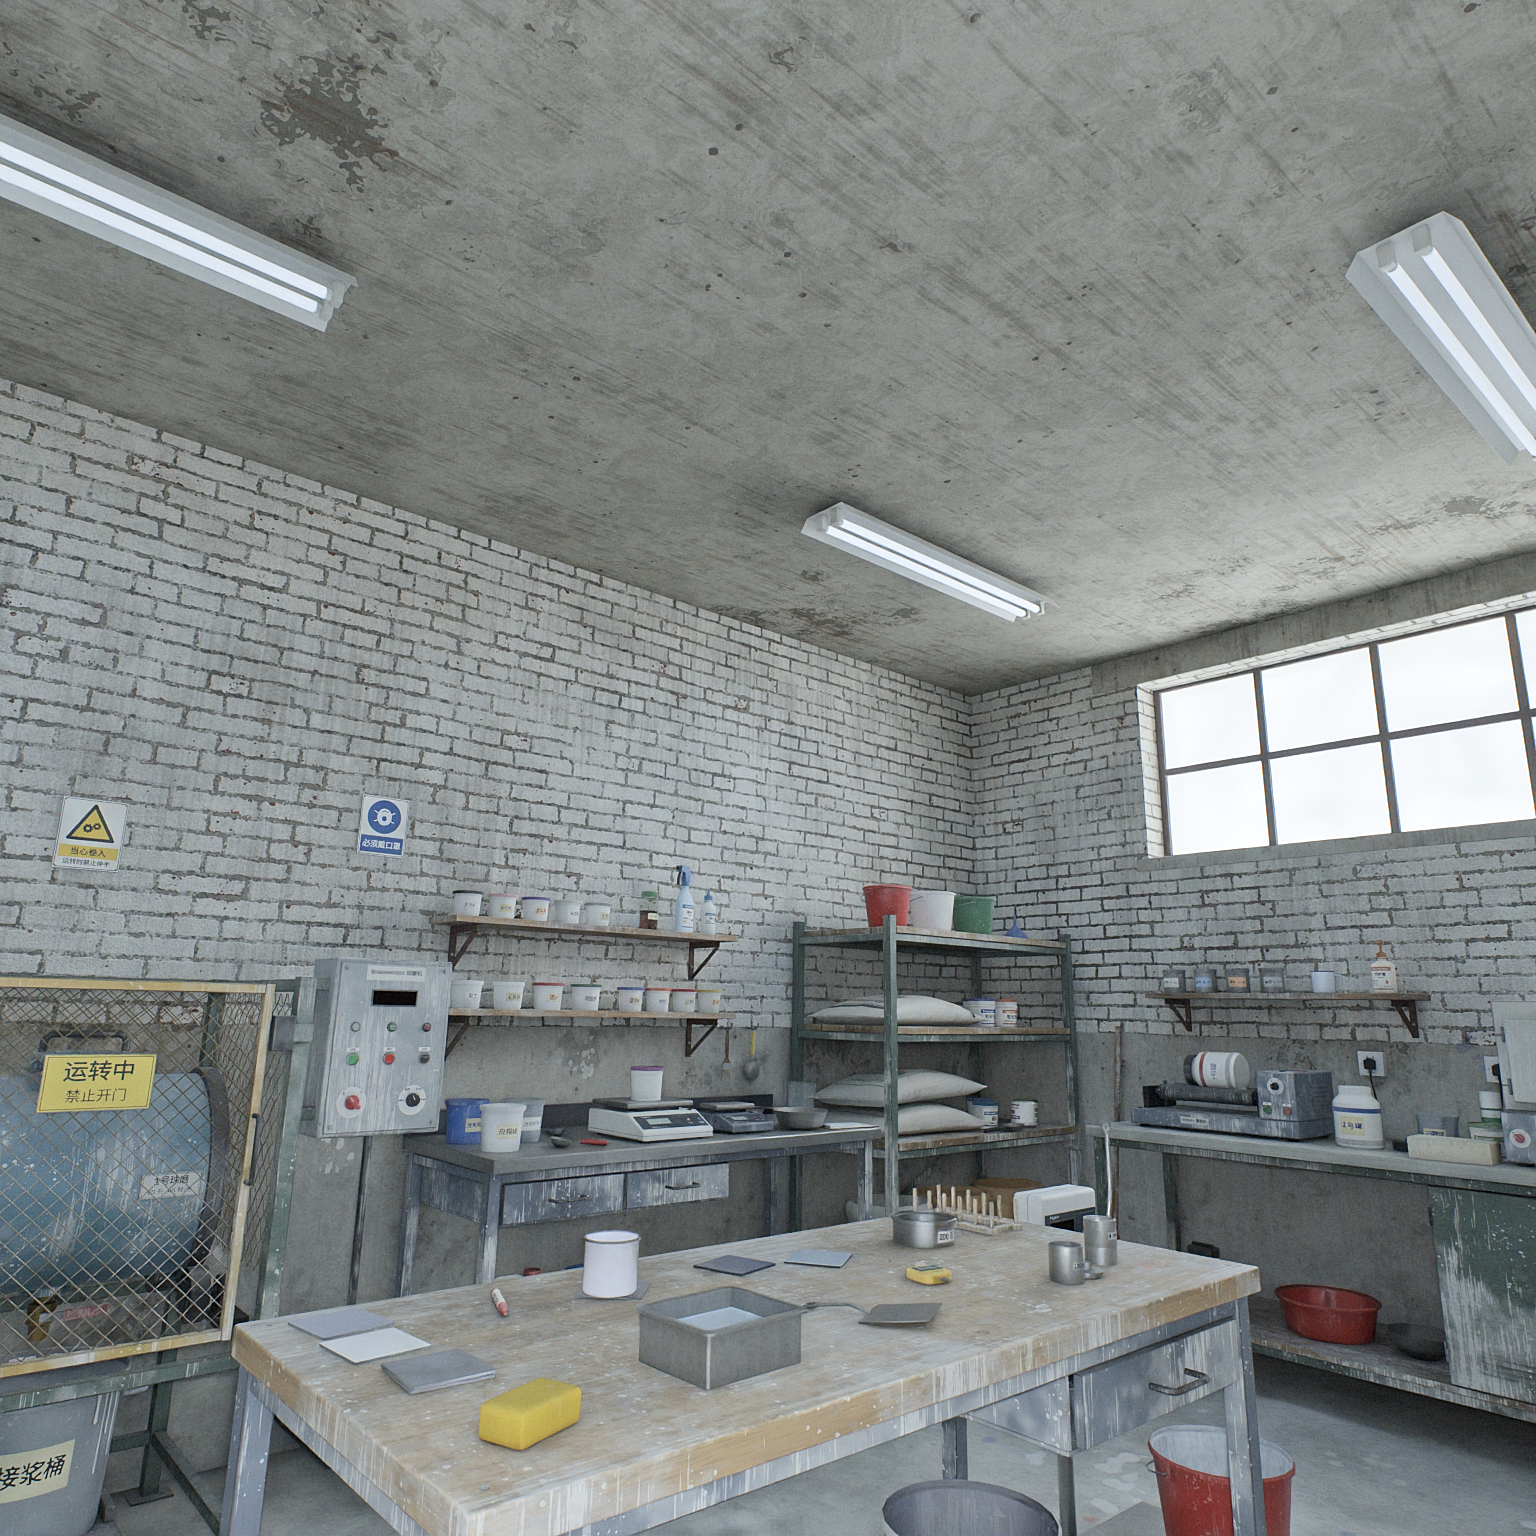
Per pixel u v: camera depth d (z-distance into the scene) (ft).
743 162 7.169
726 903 14.614
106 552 10.212
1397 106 6.627
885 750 17.384
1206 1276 5.795
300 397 10.067
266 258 7.990
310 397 10.064
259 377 9.757
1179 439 10.489
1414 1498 9.433
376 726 11.714
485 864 12.310
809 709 16.349
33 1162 7.307
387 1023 8.473
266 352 9.378
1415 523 12.152
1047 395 9.790
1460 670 13.738
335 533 11.767
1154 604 14.687
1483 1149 10.633
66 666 9.833
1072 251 7.941
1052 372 9.439
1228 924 14.908
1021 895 17.627
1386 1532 8.793
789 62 6.406
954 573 13.067
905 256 8.028
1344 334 8.836
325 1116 8.046
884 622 15.569
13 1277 7.308
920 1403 4.114
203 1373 7.279
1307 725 15.101
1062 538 12.715
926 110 6.727
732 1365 3.999
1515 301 8.391
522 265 8.210
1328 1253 13.235
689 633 14.978
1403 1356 11.333
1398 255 7.721
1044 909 17.242
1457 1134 11.867
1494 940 12.478
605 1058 12.929
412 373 9.647
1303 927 14.135
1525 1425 11.207
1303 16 6.046
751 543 13.022
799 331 8.940
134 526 10.415
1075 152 7.030
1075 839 17.024
